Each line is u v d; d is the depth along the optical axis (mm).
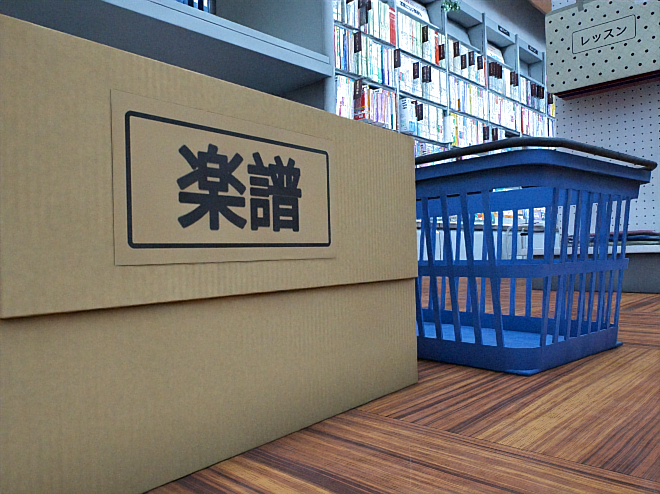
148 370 317
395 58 4295
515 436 391
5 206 256
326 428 421
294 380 414
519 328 858
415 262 554
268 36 942
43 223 269
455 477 323
